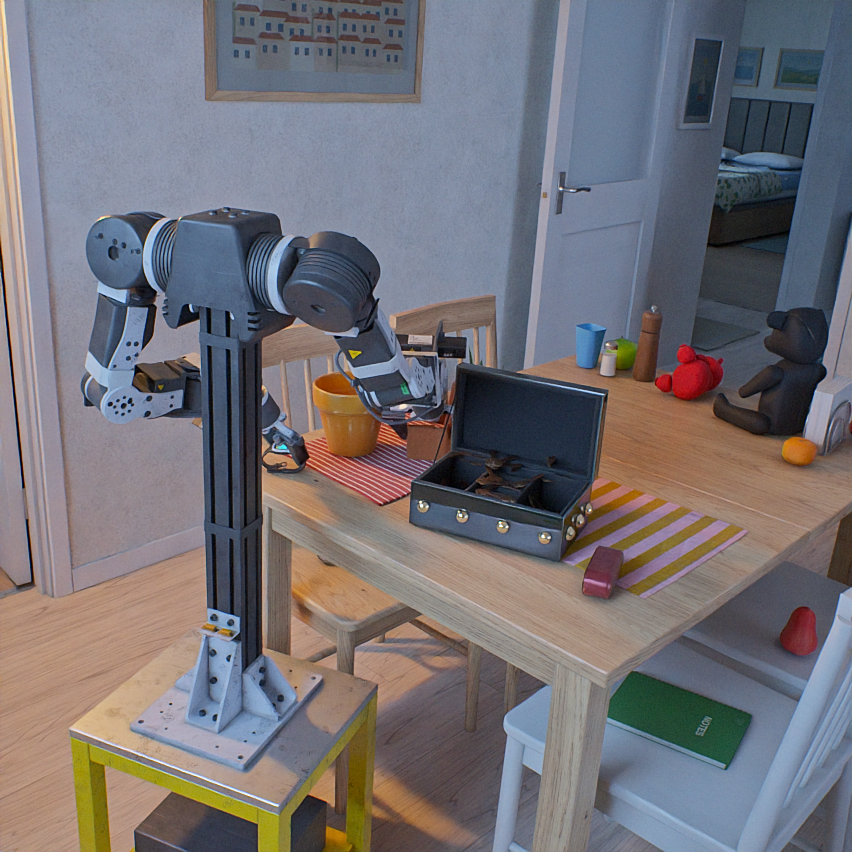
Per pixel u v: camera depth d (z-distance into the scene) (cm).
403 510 160.3
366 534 151.7
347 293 120.4
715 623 189.2
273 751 144.9
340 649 185.0
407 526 155.0
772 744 156.1
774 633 187.0
